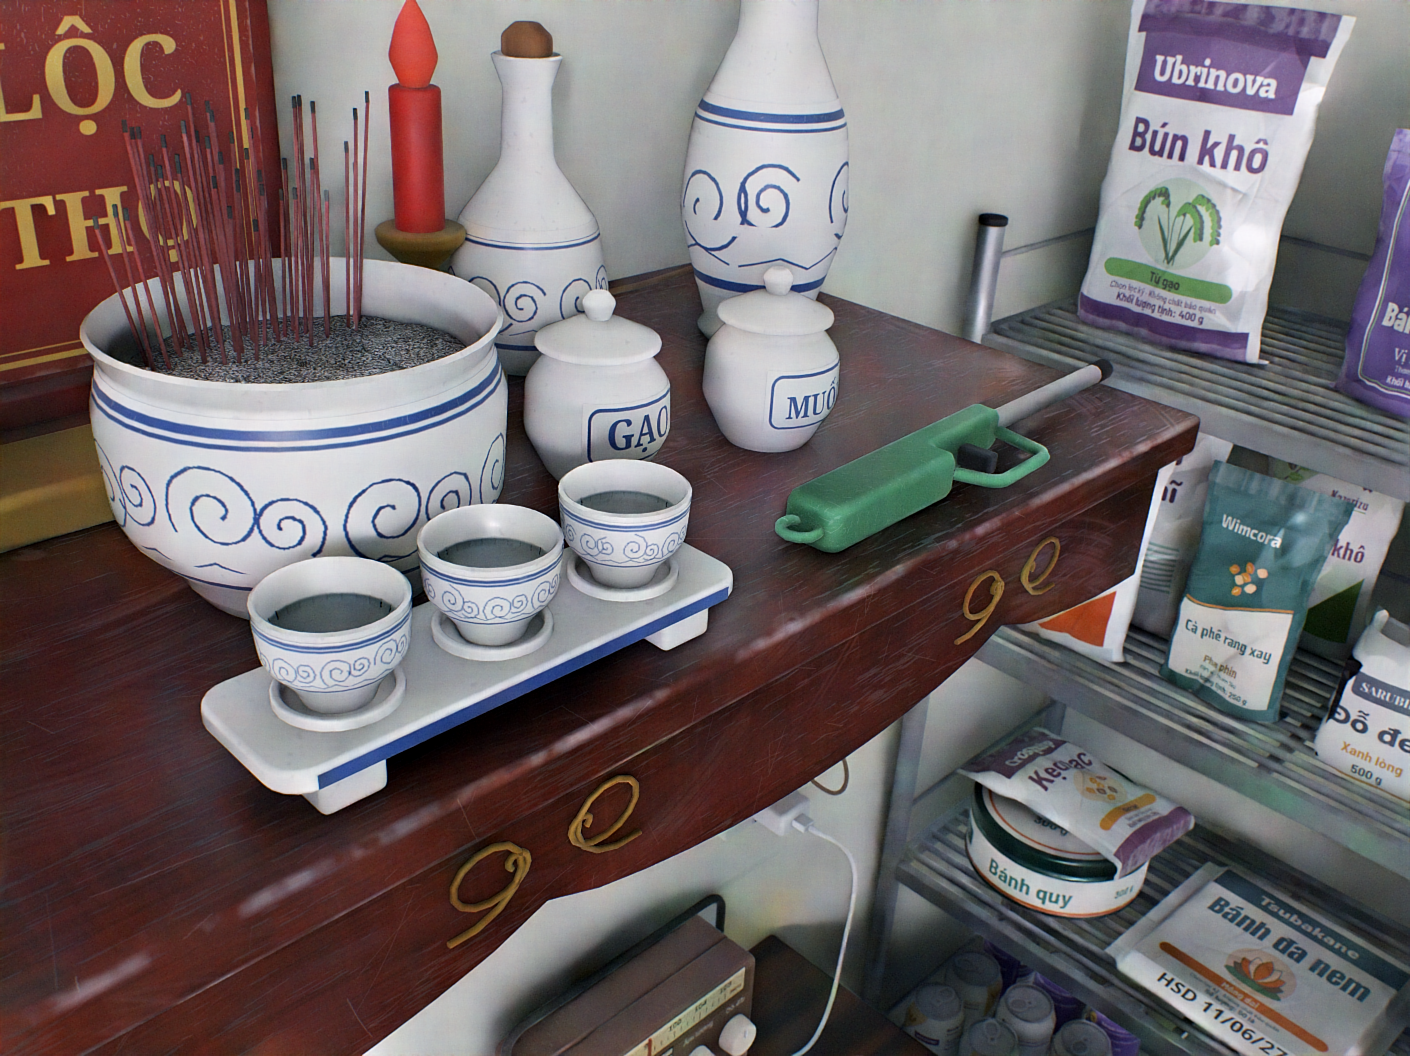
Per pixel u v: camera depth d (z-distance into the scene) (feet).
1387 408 3.304
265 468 1.353
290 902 1.166
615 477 1.554
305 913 1.184
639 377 1.832
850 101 3.191
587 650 1.397
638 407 1.824
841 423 2.177
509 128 2.149
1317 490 3.900
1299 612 3.562
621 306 2.666
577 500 1.530
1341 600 3.954
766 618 1.608
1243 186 3.404
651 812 1.594
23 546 1.661
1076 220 4.193
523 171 2.164
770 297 1.986
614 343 1.809
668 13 2.683
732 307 1.993
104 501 1.708
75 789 1.255
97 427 1.431
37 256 1.808
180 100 1.871
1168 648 3.836
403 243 1.955
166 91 1.852
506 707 1.414
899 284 3.619
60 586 1.584
